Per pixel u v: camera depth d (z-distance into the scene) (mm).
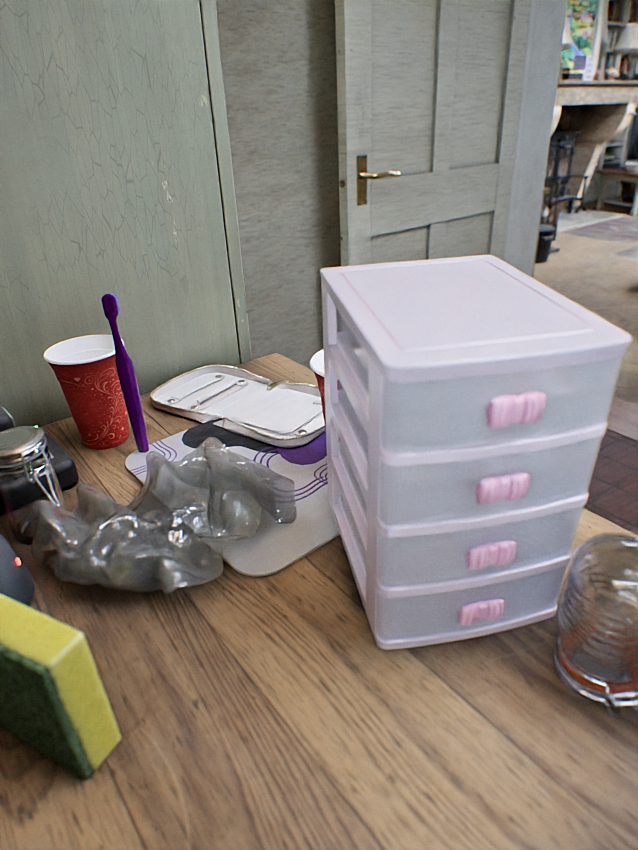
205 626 403
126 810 296
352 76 1673
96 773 314
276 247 1972
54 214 607
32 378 656
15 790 306
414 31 1772
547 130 2422
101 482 566
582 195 6664
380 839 280
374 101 1773
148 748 326
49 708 283
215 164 694
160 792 304
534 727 328
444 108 1952
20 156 568
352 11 1595
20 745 329
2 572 399
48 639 284
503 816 287
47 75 556
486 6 1923
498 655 373
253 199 1852
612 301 3835
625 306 3736
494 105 2125
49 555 474
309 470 565
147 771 314
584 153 6607
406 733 329
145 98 618
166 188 669
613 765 307
